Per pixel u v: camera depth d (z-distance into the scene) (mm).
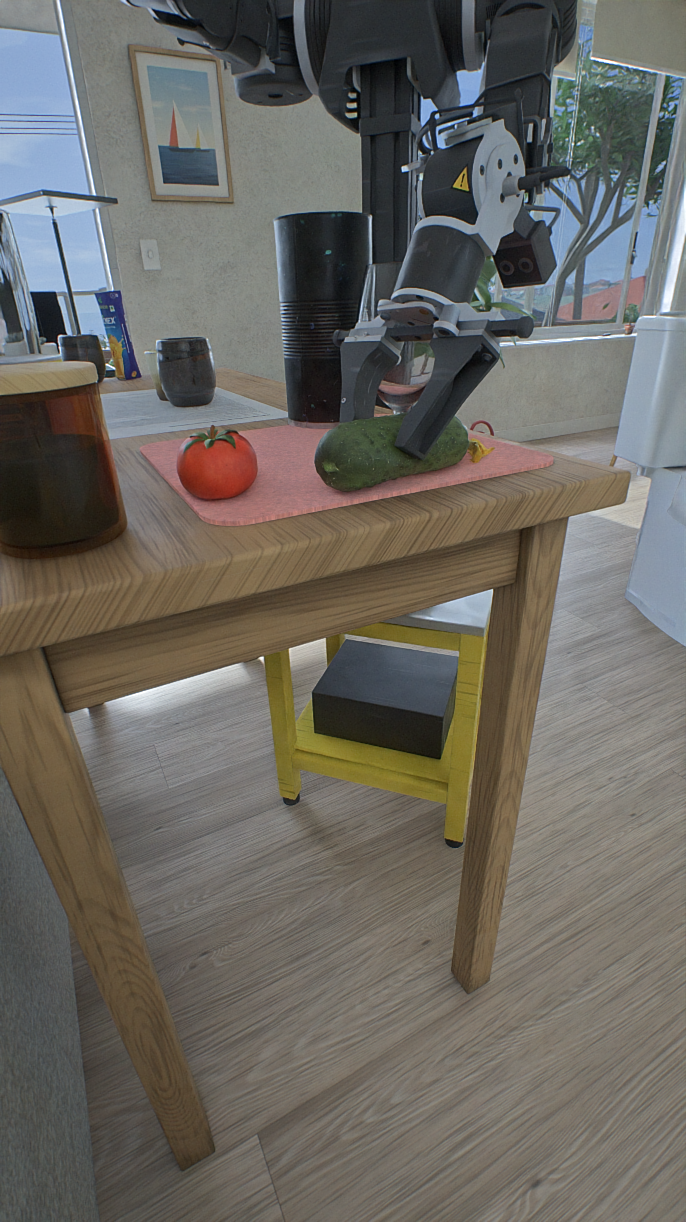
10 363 347
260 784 1196
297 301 575
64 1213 419
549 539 488
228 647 398
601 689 1443
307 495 413
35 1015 494
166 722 1384
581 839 1048
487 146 371
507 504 407
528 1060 745
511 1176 644
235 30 584
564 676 1497
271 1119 699
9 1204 331
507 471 455
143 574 309
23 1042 442
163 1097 572
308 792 1172
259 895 970
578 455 3526
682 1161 649
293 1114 703
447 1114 697
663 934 886
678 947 867
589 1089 714
